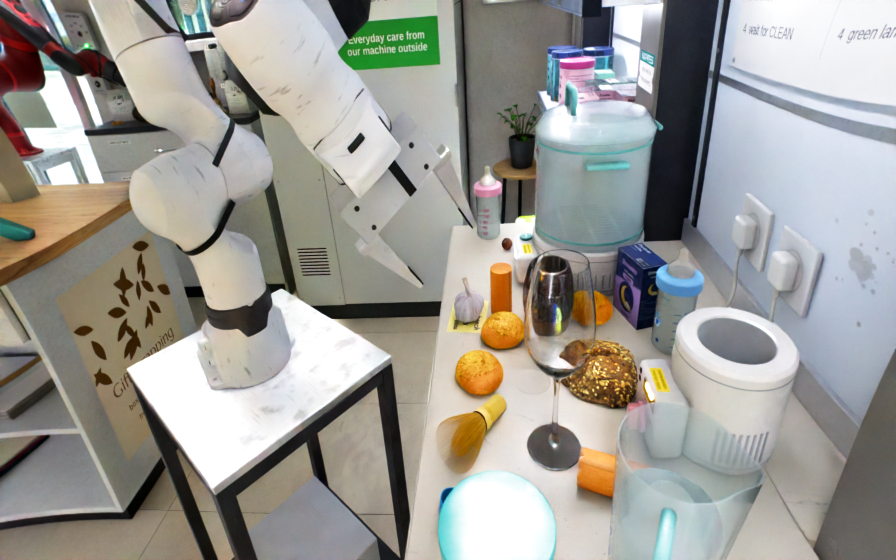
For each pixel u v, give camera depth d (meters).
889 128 0.528
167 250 1.913
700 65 0.929
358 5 0.532
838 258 0.591
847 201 0.576
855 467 0.441
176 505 1.763
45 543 1.689
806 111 0.643
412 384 2.210
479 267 1.039
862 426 0.431
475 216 3.044
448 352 0.801
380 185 0.563
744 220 0.761
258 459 0.803
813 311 0.638
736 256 0.792
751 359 0.595
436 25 2.024
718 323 0.602
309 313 1.146
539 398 0.698
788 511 0.527
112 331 1.619
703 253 0.958
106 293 1.596
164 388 0.956
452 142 2.217
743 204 0.817
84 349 1.504
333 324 1.099
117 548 1.636
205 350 0.974
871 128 0.546
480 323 0.863
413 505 0.572
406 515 1.167
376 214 0.578
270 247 2.788
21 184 1.737
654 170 1.019
